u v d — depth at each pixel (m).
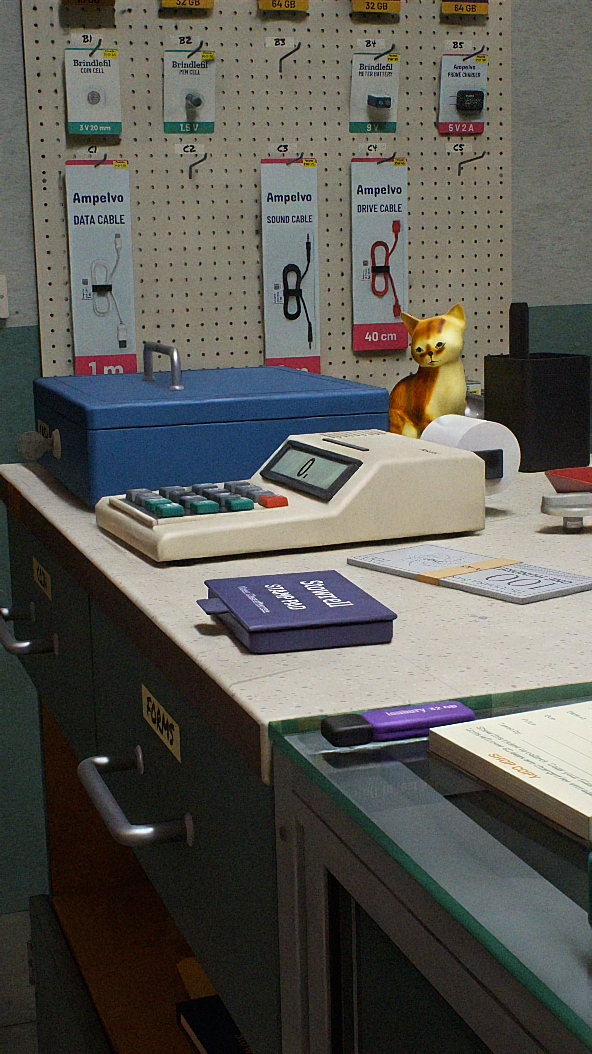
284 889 0.631
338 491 0.989
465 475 1.000
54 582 1.174
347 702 0.649
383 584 0.876
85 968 1.336
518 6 2.672
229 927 0.734
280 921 0.641
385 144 2.616
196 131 2.510
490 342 2.738
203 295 2.560
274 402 1.171
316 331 2.605
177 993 1.286
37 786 2.630
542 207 2.748
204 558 0.965
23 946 2.520
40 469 1.393
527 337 1.310
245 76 2.522
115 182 2.454
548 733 0.569
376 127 2.603
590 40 2.725
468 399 1.460
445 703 0.615
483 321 2.727
